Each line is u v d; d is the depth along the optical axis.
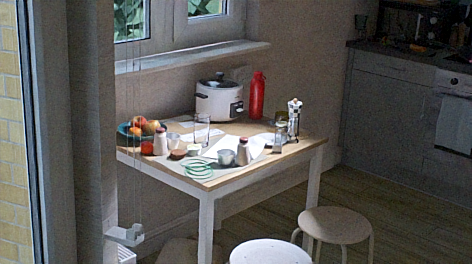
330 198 3.928
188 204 3.349
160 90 2.967
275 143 2.720
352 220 2.709
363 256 3.289
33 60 1.653
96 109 1.805
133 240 1.907
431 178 4.015
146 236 3.154
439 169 3.892
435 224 3.668
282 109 3.769
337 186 4.103
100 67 1.771
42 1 1.613
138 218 3.090
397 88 3.965
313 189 2.911
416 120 3.924
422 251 3.367
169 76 2.986
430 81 3.800
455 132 3.648
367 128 4.186
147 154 2.549
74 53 1.776
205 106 2.925
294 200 3.875
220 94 2.885
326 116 4.176
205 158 2.534
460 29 3.964
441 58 3.747
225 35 3.339
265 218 3.634
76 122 1.850
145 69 2.754
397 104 3.990
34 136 1.727
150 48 2.967
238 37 3.423
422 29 3.946
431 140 3.839
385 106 4.053
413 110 3.923
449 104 3.640
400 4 4.010
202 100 2.928
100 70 1.774
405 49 3.942
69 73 1.805
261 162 2.529
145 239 3.146
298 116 2.711
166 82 2.982
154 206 3.154
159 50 3.014
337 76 4.143
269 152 2.636
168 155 2.542
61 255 1.899
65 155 1.827
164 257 3.005
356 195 3.988
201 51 3.122
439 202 3.951
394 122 4.035
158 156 2.535
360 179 4.228
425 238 3.504
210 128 2.866
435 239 3.499
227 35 3.351
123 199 2.978
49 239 1.842
